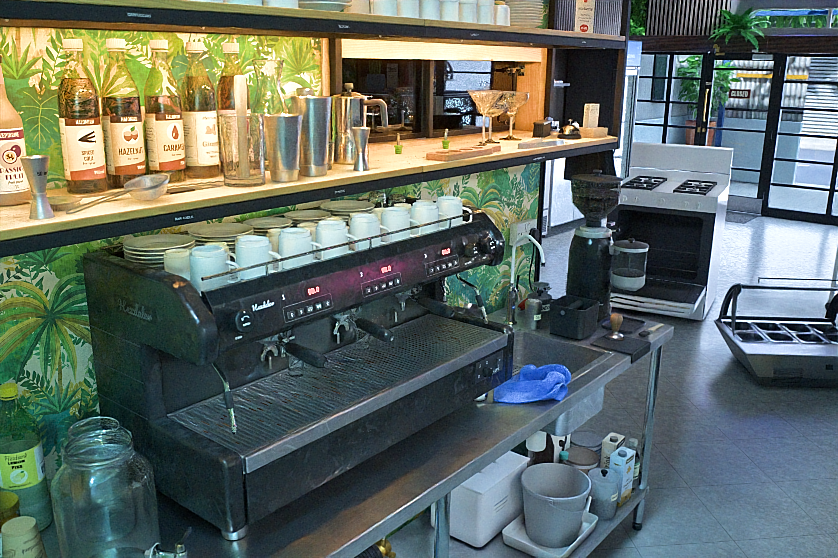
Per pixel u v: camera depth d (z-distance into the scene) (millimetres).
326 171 1752
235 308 1419
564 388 2198
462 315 2203
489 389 2071
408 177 1902
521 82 2960
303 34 1930
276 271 1540
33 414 1596
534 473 2702
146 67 1651
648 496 3255
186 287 1377
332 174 1766
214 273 1439
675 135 12294
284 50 1939
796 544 2926
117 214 1308
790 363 4318
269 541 1513
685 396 4250
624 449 2846
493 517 2602
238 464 1406
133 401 1547
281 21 1504
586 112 2755
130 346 1506
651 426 2884
